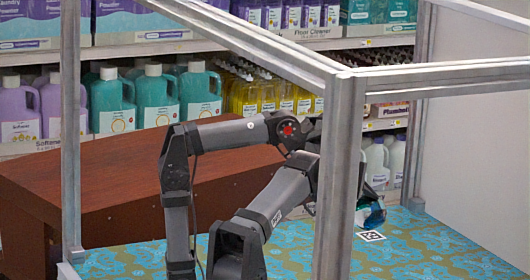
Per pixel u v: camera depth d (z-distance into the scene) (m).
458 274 2.655
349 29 4.499
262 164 3.355
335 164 1.364
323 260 1.414
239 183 3.285
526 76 1.483
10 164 3.237
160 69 4.159
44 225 3.040
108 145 3.466
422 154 3.054
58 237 3.063
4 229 3.233
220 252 1.772
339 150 1.361
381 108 4.676
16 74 3.907
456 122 2.893
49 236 3.063
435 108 2.978
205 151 2.157
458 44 2.850
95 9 3.957
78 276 2.550
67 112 2.521
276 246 2.783
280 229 2.898
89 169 3.230
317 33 4.432
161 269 2.608
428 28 2.941
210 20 1.680
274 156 3.437
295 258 2.713
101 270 2.583
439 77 1.400
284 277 2.598
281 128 2.152
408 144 3.052
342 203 1.400
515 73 1.459
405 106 4.737
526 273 2.670
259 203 1.774
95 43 3.983
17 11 3.805
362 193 2.103
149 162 3.321
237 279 1.715
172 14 1.826
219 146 2.155
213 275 1.741
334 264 1.413
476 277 2.640
